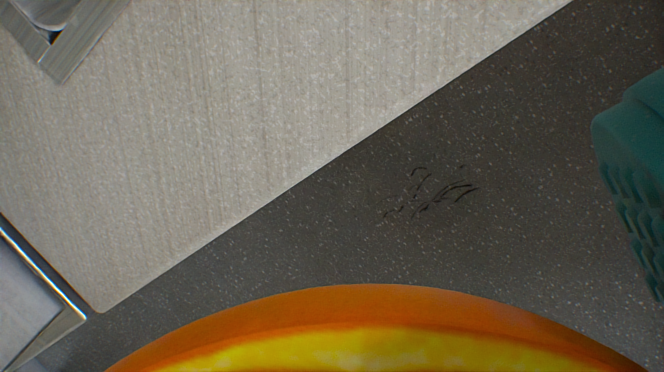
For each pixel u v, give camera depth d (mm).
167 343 56
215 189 478
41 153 534
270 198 466
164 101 455
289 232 1826
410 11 358
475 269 1651
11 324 593
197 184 483
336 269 1829
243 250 1930
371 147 1589
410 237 1678
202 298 2113
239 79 423
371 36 374
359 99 397
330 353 52
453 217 1600
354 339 52
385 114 396
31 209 578
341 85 397
